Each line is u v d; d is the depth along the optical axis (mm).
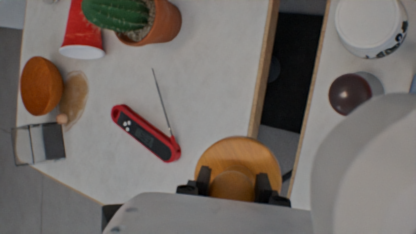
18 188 2230
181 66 552
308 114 454
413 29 380
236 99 506
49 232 2072
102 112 653
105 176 662
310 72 1172
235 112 508
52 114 738
